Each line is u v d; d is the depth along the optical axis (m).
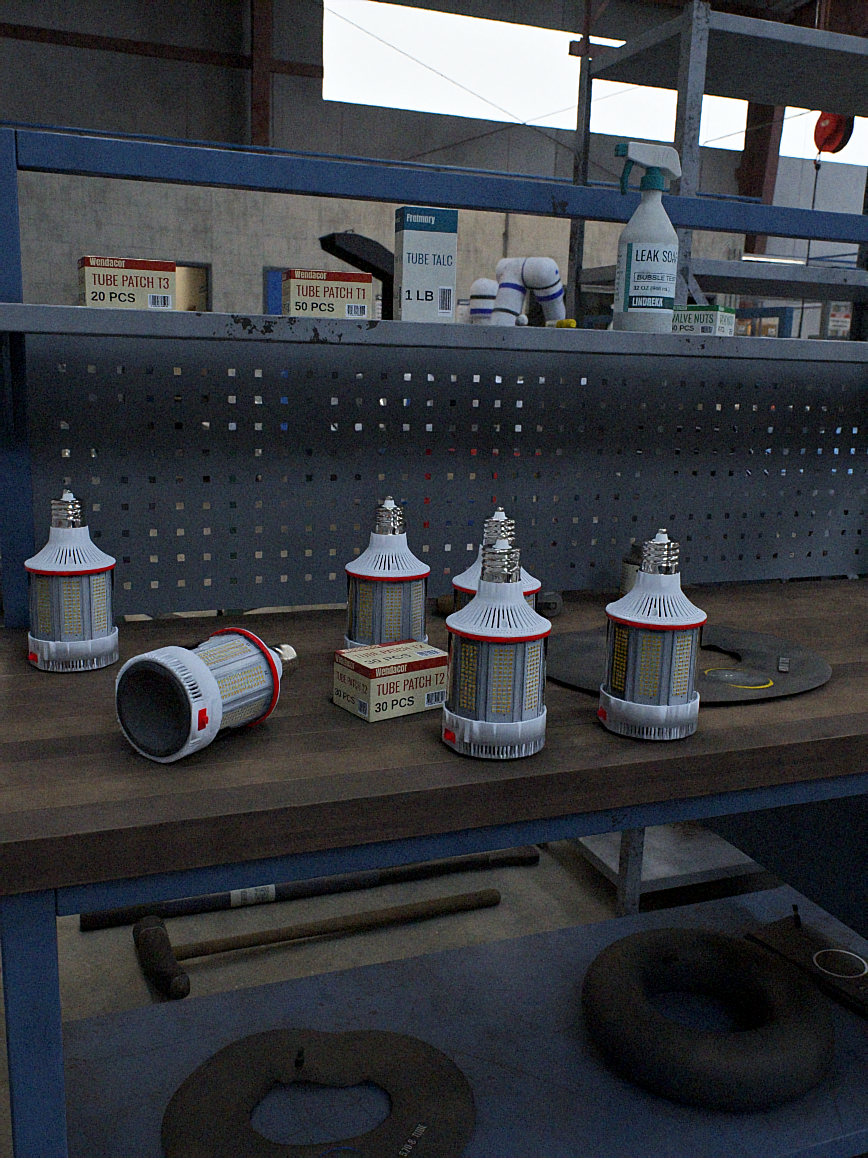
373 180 1.476
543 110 17.537
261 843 0.887
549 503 1.715
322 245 8.568
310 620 1.508
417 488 1.626
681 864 2.410
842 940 1.906
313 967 2.150
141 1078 1.487
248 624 1.475
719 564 1.865
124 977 2.095
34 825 0.838
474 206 1.538
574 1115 1.442
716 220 1.687
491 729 0.991
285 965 2.154
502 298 4.703
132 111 15.341
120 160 1.353
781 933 1.867
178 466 1.487
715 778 1.052
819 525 1.928
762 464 1.853
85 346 1.410
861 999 1.679
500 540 1.001
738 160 19.133
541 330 1.338
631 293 1.492
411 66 16.602
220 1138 1.356
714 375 1.779
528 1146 1.382
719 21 1.967
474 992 1.714
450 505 1.652
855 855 1.394
